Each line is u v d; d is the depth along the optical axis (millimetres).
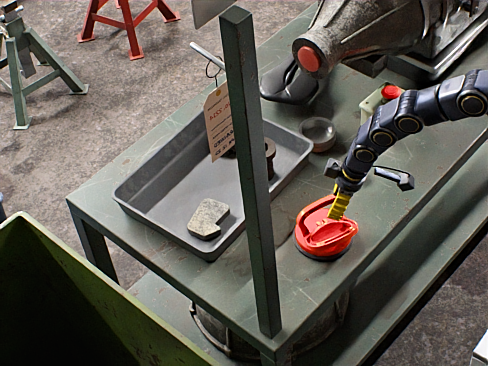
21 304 1726
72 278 1613
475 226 2127
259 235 1286
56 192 2501
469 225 2131
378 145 1346
